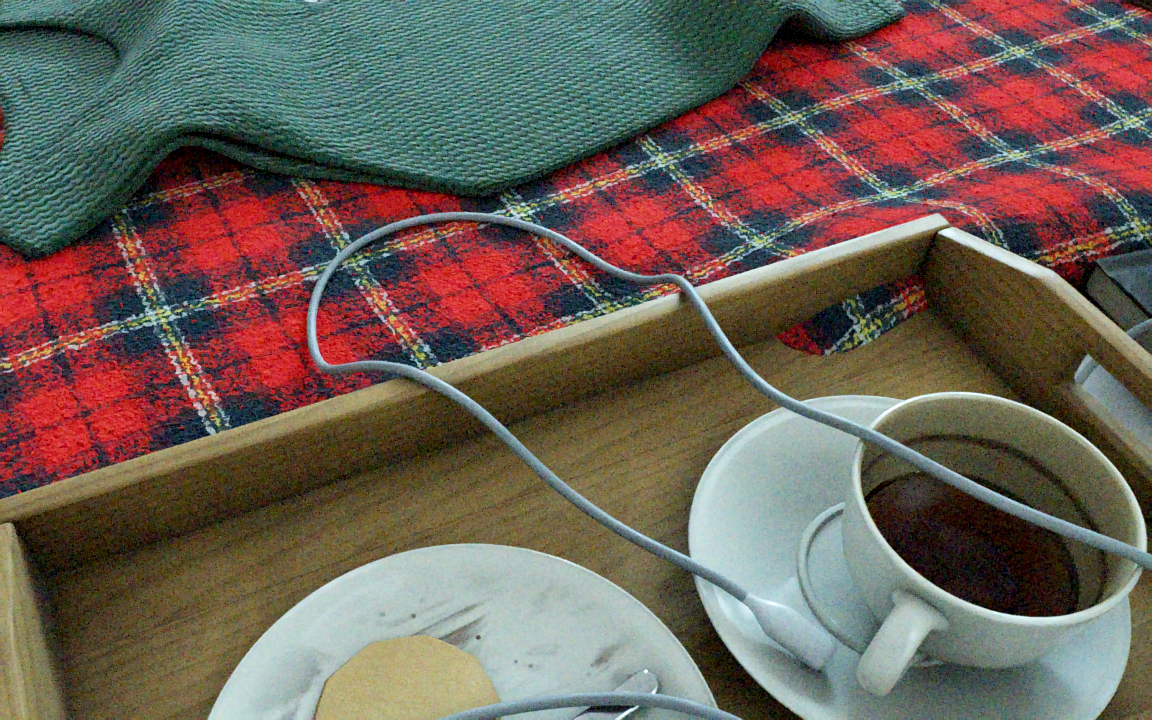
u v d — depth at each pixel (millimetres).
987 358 454
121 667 343
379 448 395
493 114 577
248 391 442
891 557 304
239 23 613
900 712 330
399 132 563
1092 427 412
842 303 465
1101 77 645
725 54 621
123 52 600
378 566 355
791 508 387
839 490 395
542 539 384
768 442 397
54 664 331
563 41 636
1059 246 508
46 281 484
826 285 452
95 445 418
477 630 351
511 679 341
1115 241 520
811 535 381
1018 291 426
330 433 377
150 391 439
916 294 477
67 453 415
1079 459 340
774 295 440
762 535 376
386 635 347
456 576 358
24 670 290
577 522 390
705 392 438
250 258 501
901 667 294
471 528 386
